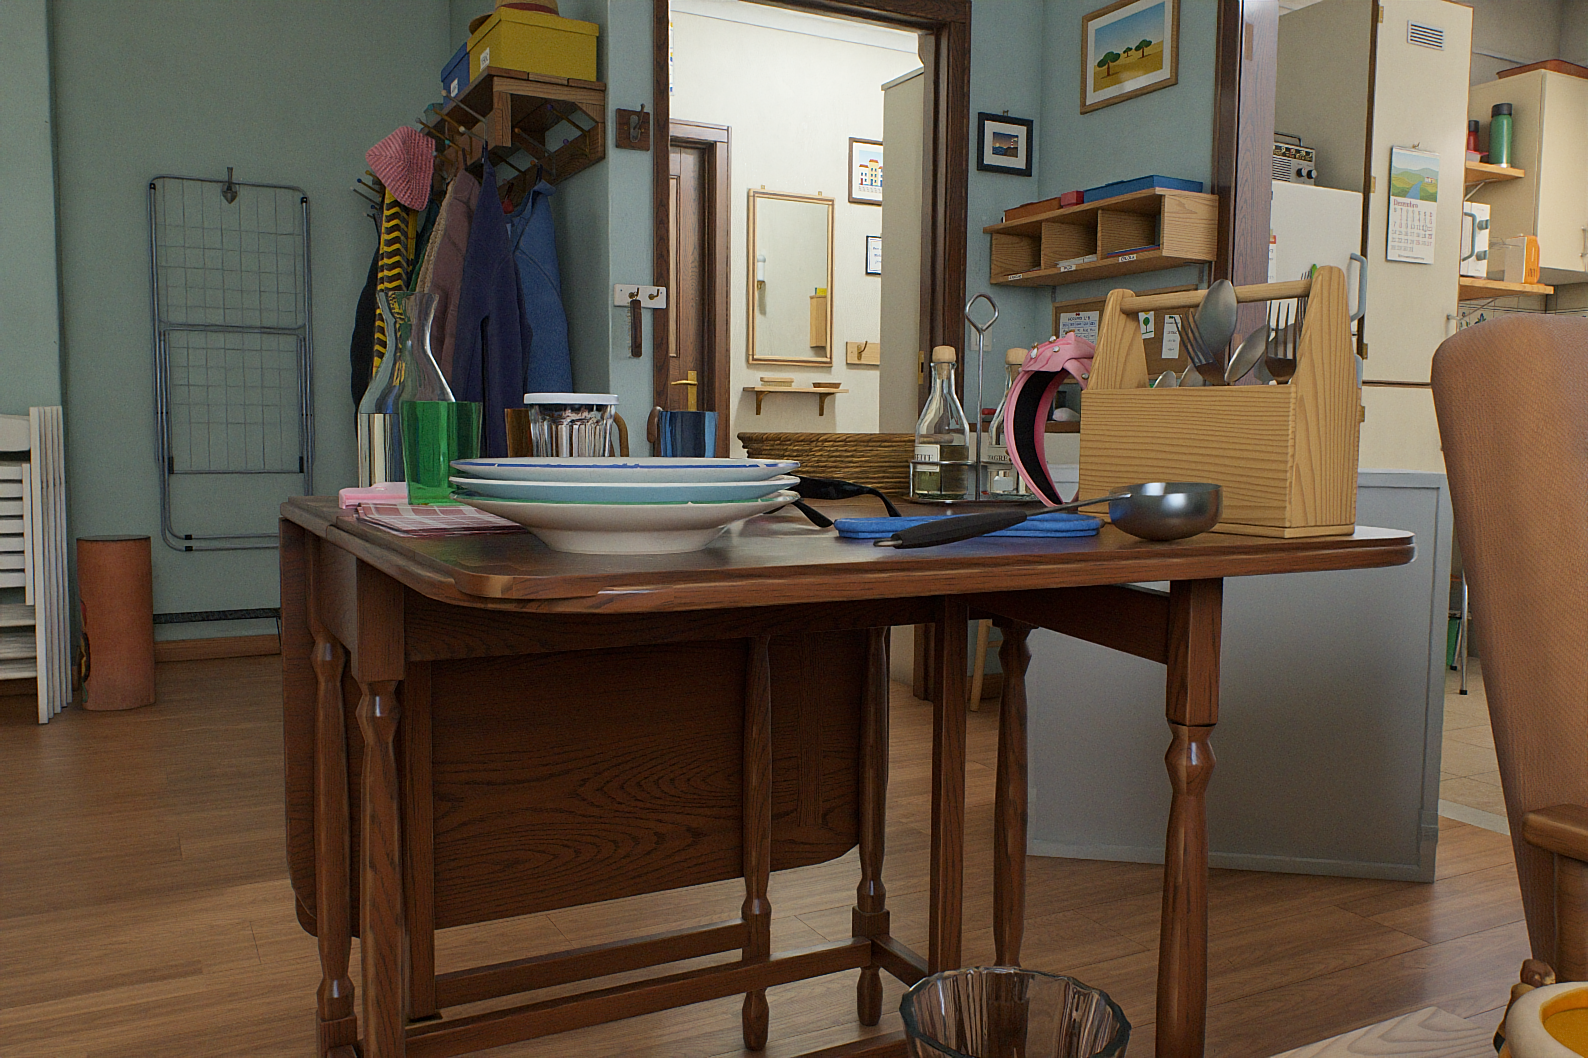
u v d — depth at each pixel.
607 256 3.307
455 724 1.499
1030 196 3.910
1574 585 0.857
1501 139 4.589
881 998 1.766
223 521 4.519
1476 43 4.844
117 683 3.688
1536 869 0.875
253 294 4.508
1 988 1.859
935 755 1.417
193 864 2.395
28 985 1.870
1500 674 0.894
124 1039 1.708
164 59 4.322
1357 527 1.071
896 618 1.394
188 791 2.876
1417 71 3.777
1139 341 1.136
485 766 1.520
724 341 5.361
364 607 1.099
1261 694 2.403
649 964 1.608
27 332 3.837
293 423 4.595
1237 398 0.975
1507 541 0.885
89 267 4.266
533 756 1.547
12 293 3.811
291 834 1.422
